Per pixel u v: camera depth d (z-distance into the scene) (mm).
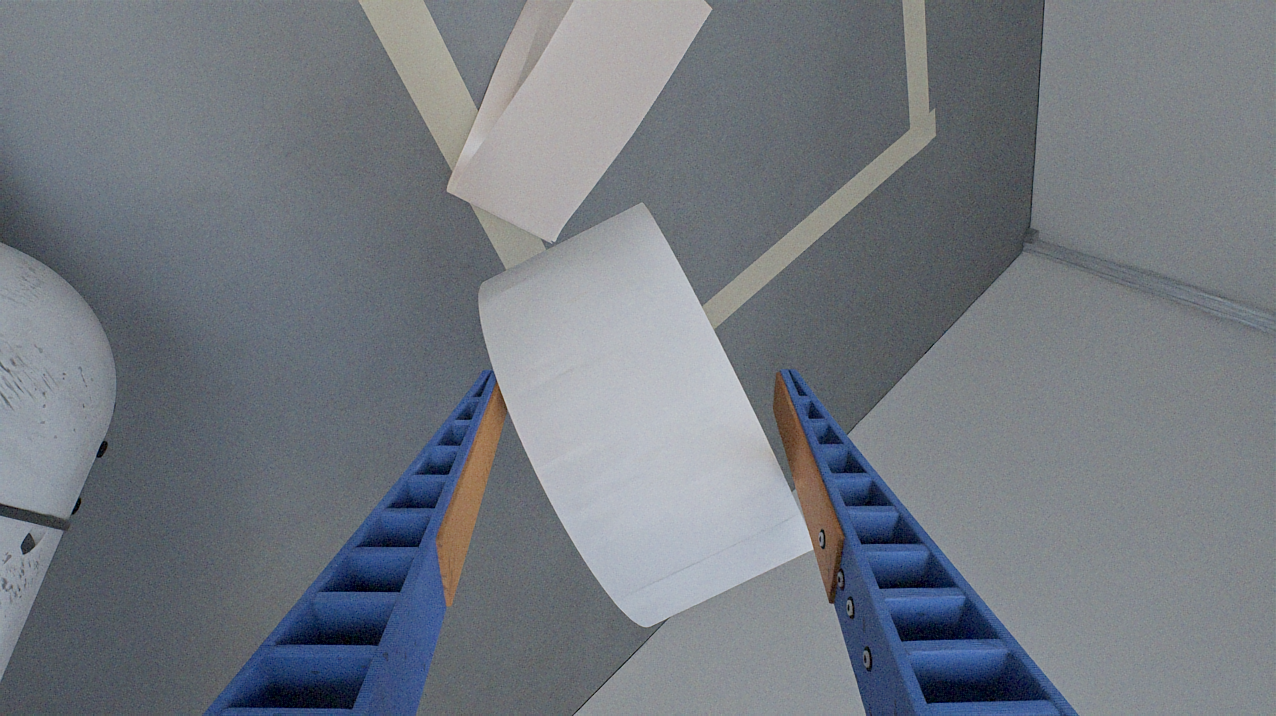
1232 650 776
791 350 921
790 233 824
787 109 740
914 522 127
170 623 537
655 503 163
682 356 161
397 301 553
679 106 650
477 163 519
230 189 449
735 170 728
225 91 426
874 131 849
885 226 946
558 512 162
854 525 131
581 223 634
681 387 160
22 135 374
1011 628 859
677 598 182
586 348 165
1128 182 1055
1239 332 1032
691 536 168
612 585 171
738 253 782
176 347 465
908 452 1060
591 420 161
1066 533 915
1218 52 860
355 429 573
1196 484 907
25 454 215
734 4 643
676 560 171
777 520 172
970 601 110
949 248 1082
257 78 434
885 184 907
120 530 487
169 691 558
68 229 404
